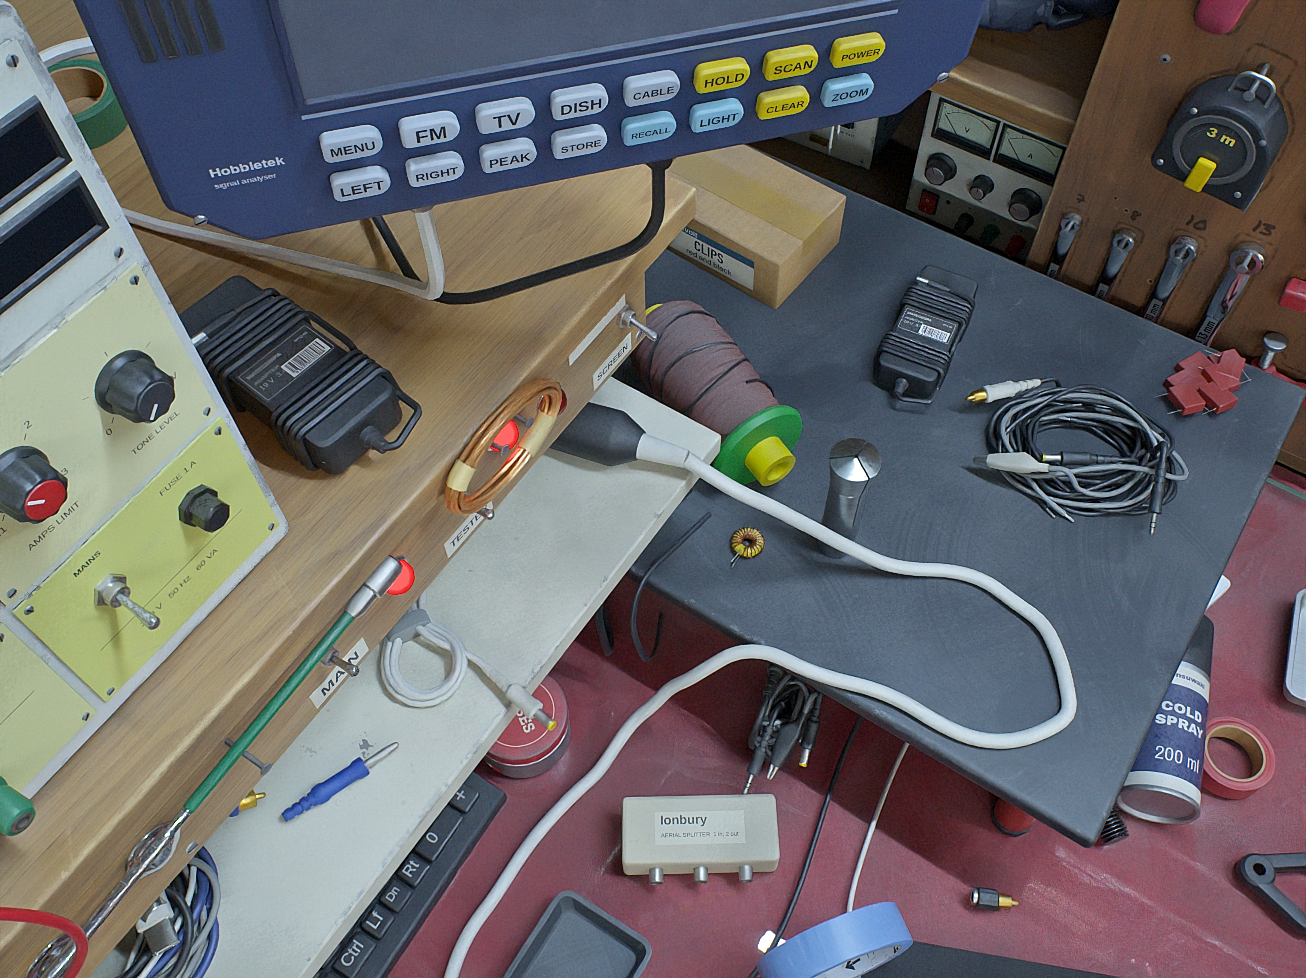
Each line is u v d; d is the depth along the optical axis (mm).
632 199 610
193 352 399
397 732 619
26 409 349
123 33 315
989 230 1053
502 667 638
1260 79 726
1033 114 887
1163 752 796
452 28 345
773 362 889
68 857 431
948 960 774
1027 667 754
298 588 490
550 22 354
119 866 473
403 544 547
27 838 435
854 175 1145
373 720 622
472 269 585
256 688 478
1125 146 836
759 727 807
